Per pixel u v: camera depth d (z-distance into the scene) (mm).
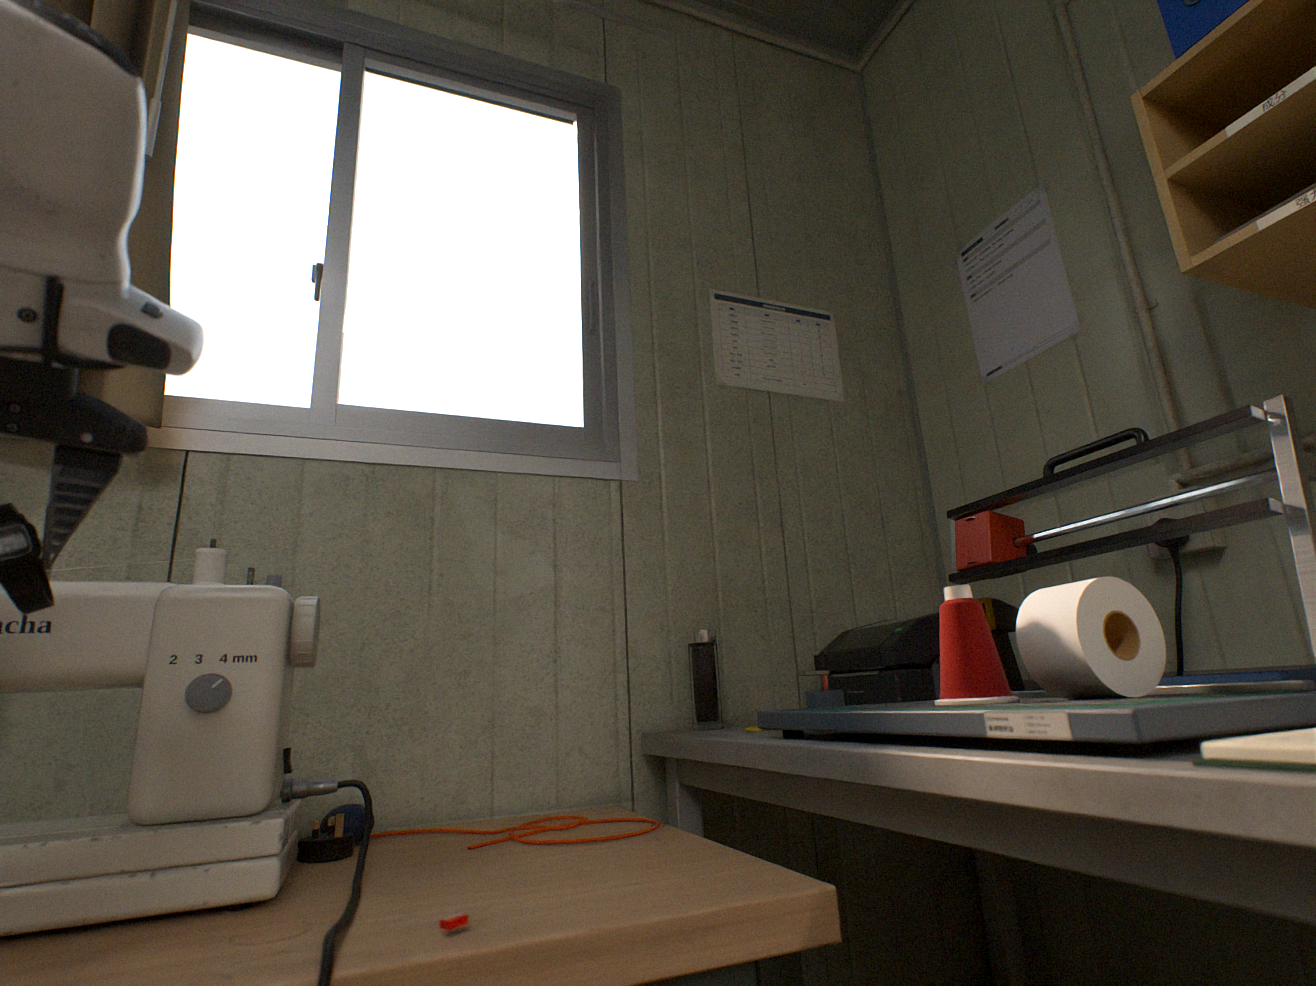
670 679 1150
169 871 558
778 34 1694
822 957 1116
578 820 931
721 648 1199
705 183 1479
